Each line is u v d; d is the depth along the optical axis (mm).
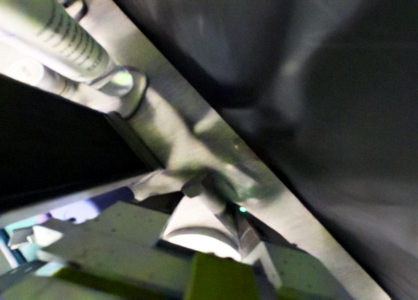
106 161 82
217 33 64
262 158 158
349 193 71
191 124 139
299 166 96
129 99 146
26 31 69
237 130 158
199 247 118
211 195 105
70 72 99
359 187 62
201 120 138
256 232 74
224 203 110
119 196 123
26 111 63
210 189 108
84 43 88
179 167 139
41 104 73
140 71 140
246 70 66
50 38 75
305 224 127
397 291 119
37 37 72
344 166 60
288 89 54
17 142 50
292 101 57
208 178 108
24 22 66
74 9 155
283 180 154
